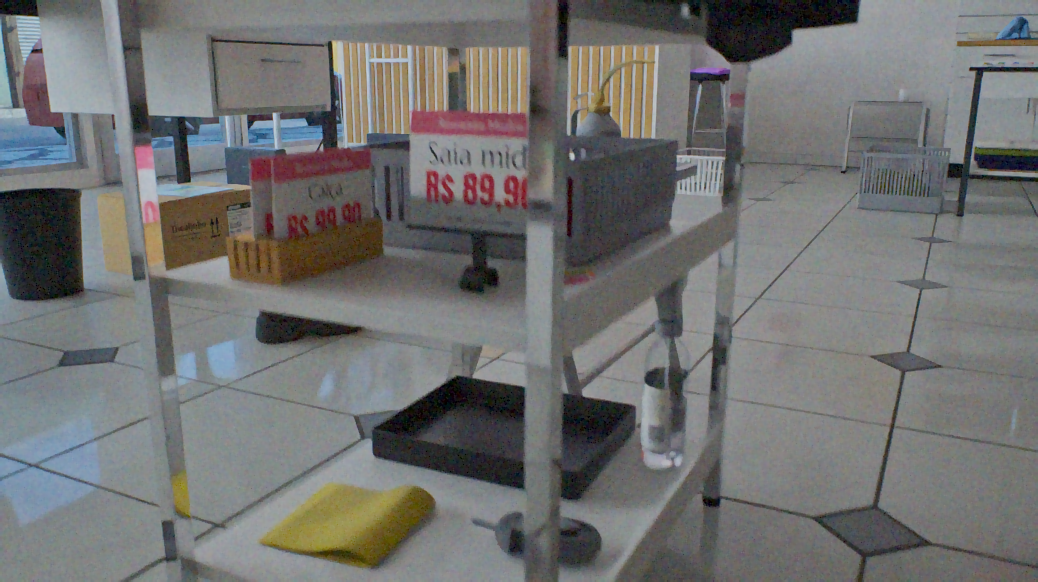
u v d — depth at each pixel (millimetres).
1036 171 3703
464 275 773
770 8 577
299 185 808
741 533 1154
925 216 3764
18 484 1285
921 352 1911
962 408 1590
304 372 1772
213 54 2243
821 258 2891
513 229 753
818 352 1909
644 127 4396
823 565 1079
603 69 4426
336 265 860
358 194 892
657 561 1087
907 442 1443
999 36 4940
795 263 2814
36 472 1324
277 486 1282
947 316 2199
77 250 2381
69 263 2356
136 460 1366
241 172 4091
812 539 1140
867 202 3951
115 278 2579
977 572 1065
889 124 5633
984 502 1240
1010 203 4157
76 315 2184
